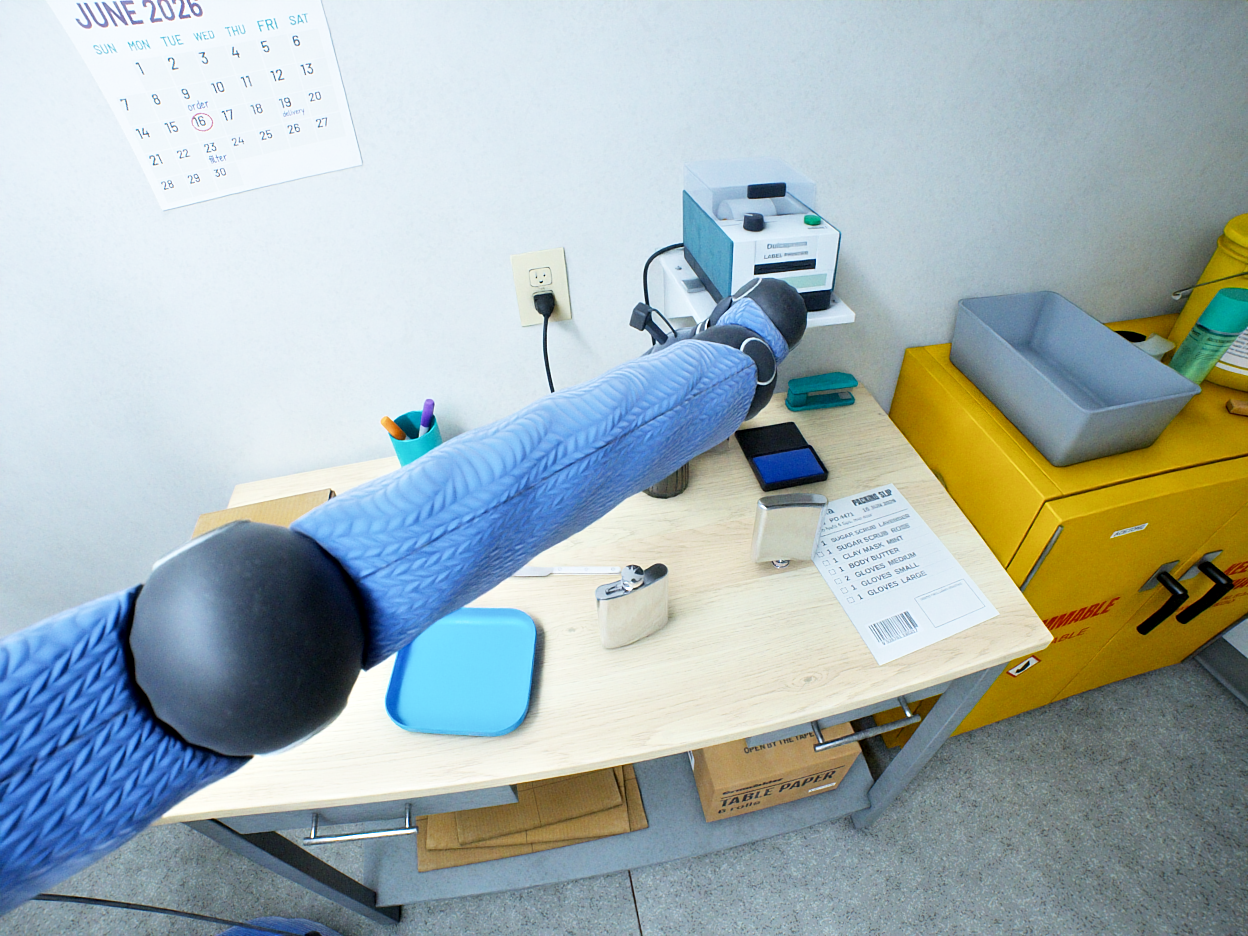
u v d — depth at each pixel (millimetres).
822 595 797
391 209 817
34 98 637
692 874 1266
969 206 953
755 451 1012
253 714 244
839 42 755
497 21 682
